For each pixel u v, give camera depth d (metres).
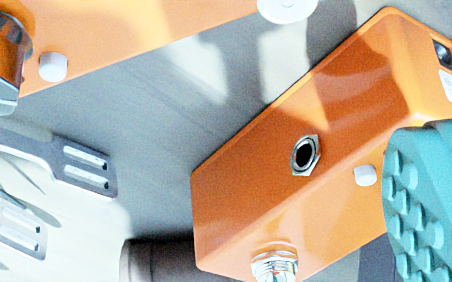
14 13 0.125
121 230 0.264
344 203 0.188
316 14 0.180
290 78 0.200
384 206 0.088
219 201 0.213
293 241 0.204
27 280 0.292
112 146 0.220
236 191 0.207
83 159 0.225
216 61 0.192
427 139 0.076
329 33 0.186
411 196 0.078
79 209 0.250
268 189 0.195
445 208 0.069
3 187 0.235
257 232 0.198
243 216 0.201
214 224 0.212
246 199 0.202
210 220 0.214
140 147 0.222
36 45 0.132
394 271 0.244
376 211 0.193
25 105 0.201
